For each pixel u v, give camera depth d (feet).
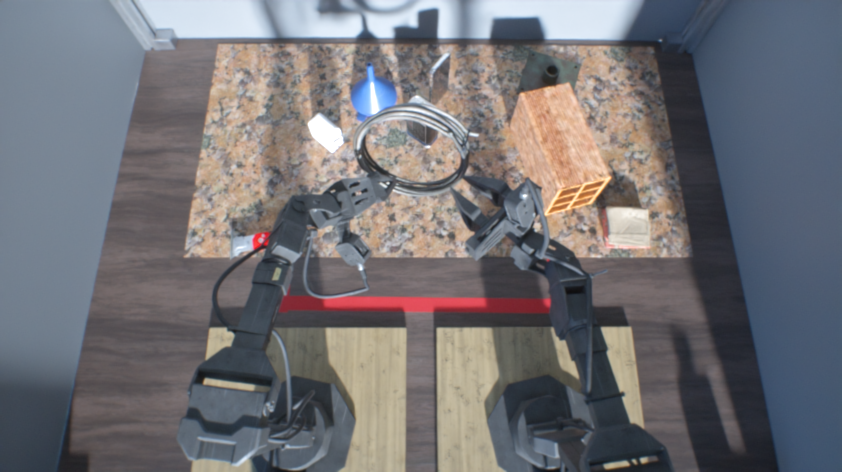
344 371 3.479
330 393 3.402
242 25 4.303
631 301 3.709
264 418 2.052
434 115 2.669
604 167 3.542
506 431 3.338
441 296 3.702
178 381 3.478
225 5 4.091
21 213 3.001
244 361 2.116
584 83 4.321
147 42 4.324
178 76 4.299
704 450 3.377
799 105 3.173
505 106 4.233
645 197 3.977
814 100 3.047
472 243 2.568
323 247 3.805
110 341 3.560
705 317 3.676
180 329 3.596
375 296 3.695
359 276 3.743
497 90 4.284
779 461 3.339
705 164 4.091
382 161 4.048
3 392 2.856
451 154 4.077
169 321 3.613
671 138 4.165
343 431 3.324
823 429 2.967
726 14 3.938
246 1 4.055
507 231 2.617
